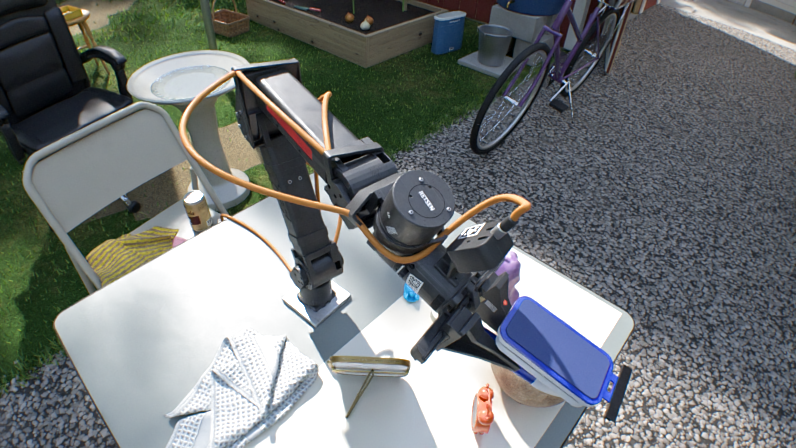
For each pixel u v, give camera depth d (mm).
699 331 1631
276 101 552
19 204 2066
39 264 1781
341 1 3947
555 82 3265
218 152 1995
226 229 977
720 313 1696
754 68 3830
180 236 1332
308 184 692
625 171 2427
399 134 2638
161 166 1306
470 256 388
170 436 637
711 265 1899
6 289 1670
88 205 1151
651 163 2499
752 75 3686
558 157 2505
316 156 510
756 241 2025
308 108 543
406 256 447
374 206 445
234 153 2435
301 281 733
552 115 2877
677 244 1997
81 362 718
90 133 1154
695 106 3103
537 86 2453
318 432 654
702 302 1739
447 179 2316
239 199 2111
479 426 626
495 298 461
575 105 2999
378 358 606
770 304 1730
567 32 3699
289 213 688
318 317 800
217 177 2049
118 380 699
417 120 2769
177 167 2324
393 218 403
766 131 2890
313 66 3335
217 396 674
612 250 1955
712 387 1451
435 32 3476
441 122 2759
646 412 1389
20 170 2277
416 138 2601
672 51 3963
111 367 716
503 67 3348
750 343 1585
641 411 1392
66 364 1447
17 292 1663
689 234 2051
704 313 1697
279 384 687
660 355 1553
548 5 3197
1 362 1426
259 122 627
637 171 2432
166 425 649
